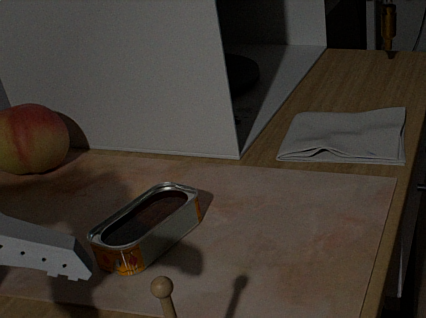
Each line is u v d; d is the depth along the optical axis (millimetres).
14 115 587
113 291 458
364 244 501
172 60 598
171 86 616
